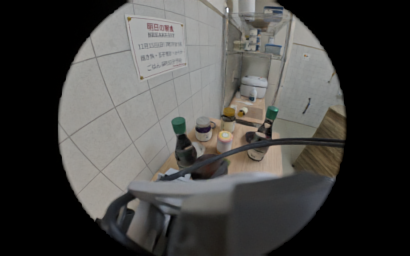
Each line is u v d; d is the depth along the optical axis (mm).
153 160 341
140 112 260
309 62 1401
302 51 1369
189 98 460
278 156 376
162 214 79
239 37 1104
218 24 530
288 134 1801
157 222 68
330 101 1510
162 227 79
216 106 841
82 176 150
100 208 184
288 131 1866
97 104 163
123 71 193
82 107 140
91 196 166
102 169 190
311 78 1517
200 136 441
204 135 435
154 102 295
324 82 1423
